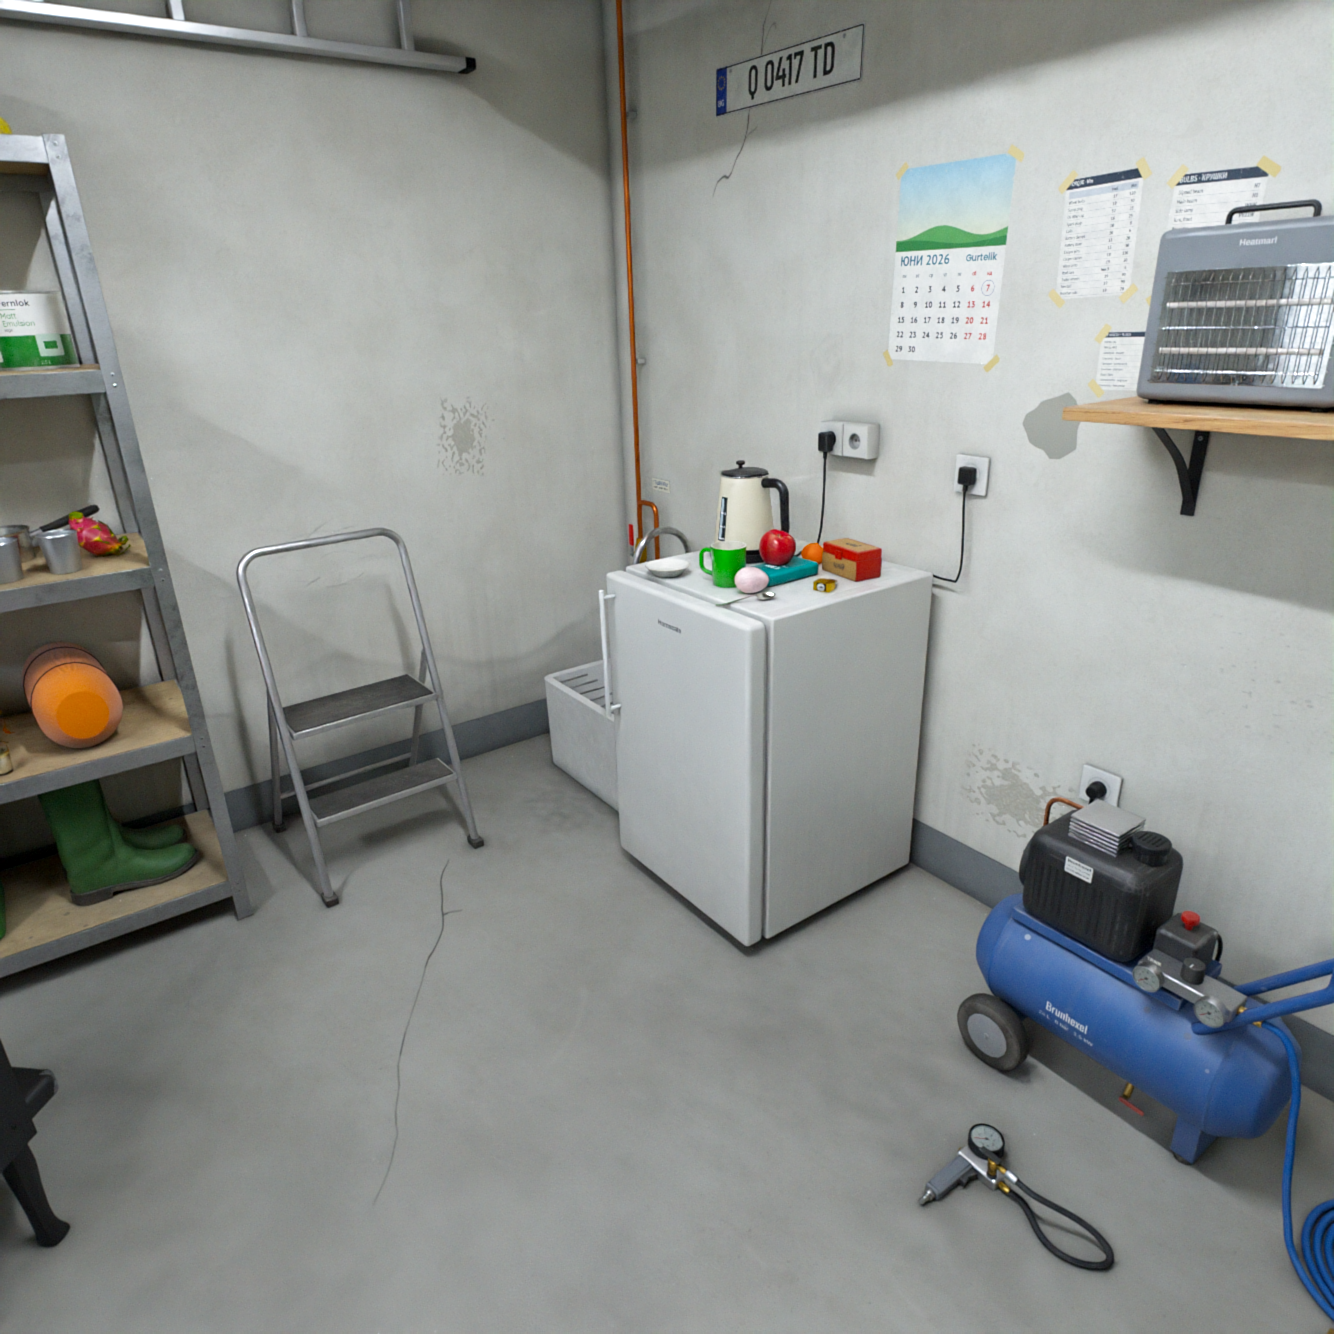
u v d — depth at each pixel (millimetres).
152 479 2337
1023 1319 1349
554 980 2073
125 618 2393
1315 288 1297
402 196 2495
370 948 2202
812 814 2092
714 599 1976
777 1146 1642
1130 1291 1382
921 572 2106
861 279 2131
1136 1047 1537
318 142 2339
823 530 2435
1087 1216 1497
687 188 2553
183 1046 1922
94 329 1796
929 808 2360
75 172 2071
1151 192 1574
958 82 1816
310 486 2572
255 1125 1725
